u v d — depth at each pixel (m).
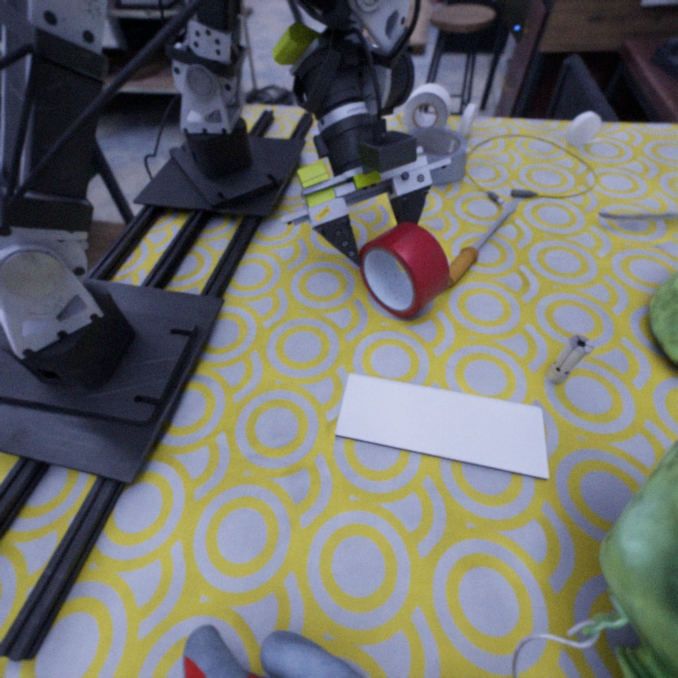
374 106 0.452
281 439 0.399
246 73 3.365
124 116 2.967
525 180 0.651
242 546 0.341
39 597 0.312
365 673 0.287
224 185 0.619
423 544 0.335
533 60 1.584
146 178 2.415
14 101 0.275
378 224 0.599
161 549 0.343
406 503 0.356
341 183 0.439
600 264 0.525
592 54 1.548
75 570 0.330
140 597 0.322
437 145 0.692
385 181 0.444
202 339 0.448
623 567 0.232
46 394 0.402
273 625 0.307
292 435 0.401
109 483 0.360
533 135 0.738
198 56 0.506
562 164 0.674
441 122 0.717
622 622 0.245
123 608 0.319
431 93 0.687
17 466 0.374
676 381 0.416
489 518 0.345
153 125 2.851
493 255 0.546
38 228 0.288
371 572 0.325
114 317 0.405
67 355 0.356
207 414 0.420
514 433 0.383
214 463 0.387
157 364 0.418
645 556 0.223
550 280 0.512
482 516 0.346
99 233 1.872
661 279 0.504
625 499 0.349
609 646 0.291
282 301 0.513
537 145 0.715
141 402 0.402
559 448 0.379
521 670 0.285
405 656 0.292
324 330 0.480
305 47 0.394
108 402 0.393
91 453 0.372
